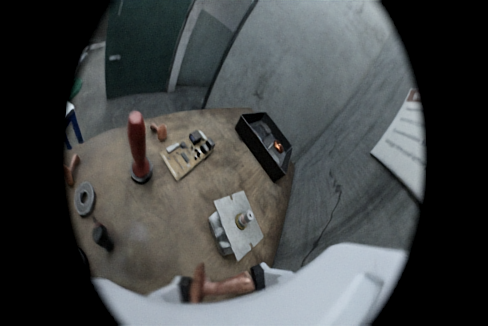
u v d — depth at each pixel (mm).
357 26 296
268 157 463
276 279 66
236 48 817
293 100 725
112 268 57
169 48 1098
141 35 657
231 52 850
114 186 121
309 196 365
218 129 441
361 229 113
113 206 106
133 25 491
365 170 174
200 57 1827
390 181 89
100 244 51
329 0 333
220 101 1046
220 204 194
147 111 1131
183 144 281
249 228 202
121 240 94
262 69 772
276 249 298
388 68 163
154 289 93
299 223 309
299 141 778
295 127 769
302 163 685
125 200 131
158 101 1343
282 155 720
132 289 66
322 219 232
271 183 473
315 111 664
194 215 220
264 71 769
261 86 815
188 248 175
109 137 141
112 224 92
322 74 568
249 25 699
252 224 212
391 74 141
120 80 744
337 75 512
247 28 716
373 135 189
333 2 323
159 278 110
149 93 1282
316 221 247
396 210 57
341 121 481
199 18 1210
